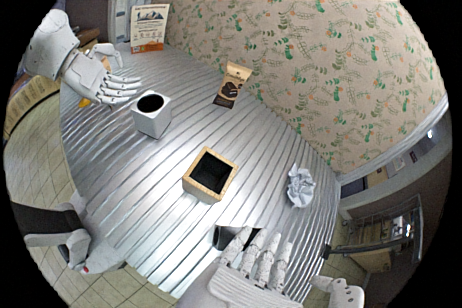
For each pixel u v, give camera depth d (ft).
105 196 0.666
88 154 0.725
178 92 1.436
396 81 0.424
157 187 0.882
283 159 1.460
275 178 1.288
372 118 0.935
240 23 1.231
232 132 1.395
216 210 0.951
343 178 1.619
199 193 0.769
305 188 1.175
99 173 0.718
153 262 0.577
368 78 0.734
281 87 1.586
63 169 1.837
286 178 1.337
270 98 1.796
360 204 3.686
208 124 1.356
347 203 4.489
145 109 0.969
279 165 1.393
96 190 0.646
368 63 0.630
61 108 0.672
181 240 0.775
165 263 0.607
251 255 0.324
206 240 0.805
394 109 0.609
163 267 0.583
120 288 1.092
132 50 1.542
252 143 1.414
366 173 1.227
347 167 1.557
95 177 0.685
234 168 0.817
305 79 1.312
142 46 1.596
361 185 7.464
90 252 0.929
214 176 1.056
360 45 0.572
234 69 1.105
